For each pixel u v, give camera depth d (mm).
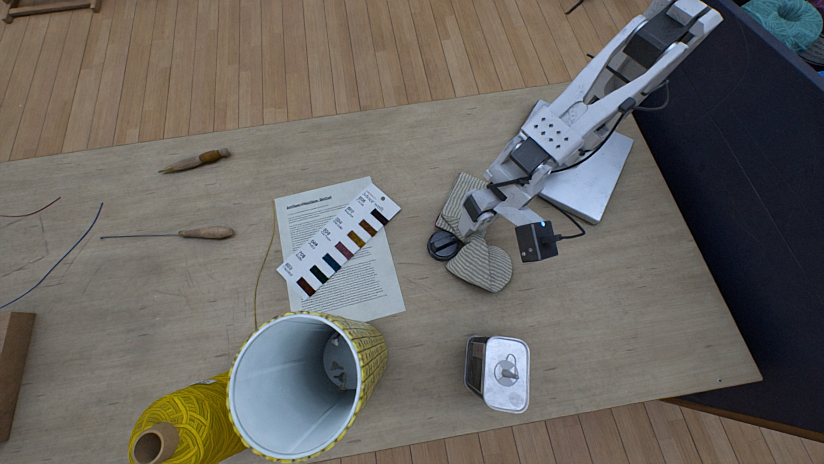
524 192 322
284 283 453
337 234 473
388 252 466
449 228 456
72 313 444
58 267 466
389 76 1603
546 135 288
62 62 1668
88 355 425
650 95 531
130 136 1506
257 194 501
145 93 1591
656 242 465
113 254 471
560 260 458
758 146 392
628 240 466
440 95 1558
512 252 463
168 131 1512
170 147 533
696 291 441
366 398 220
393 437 388
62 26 1757
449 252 449
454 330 428
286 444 200
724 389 484
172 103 1568
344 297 445
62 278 461
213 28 1734
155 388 410
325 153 524
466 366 409
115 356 424
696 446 1058
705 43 434
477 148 523
